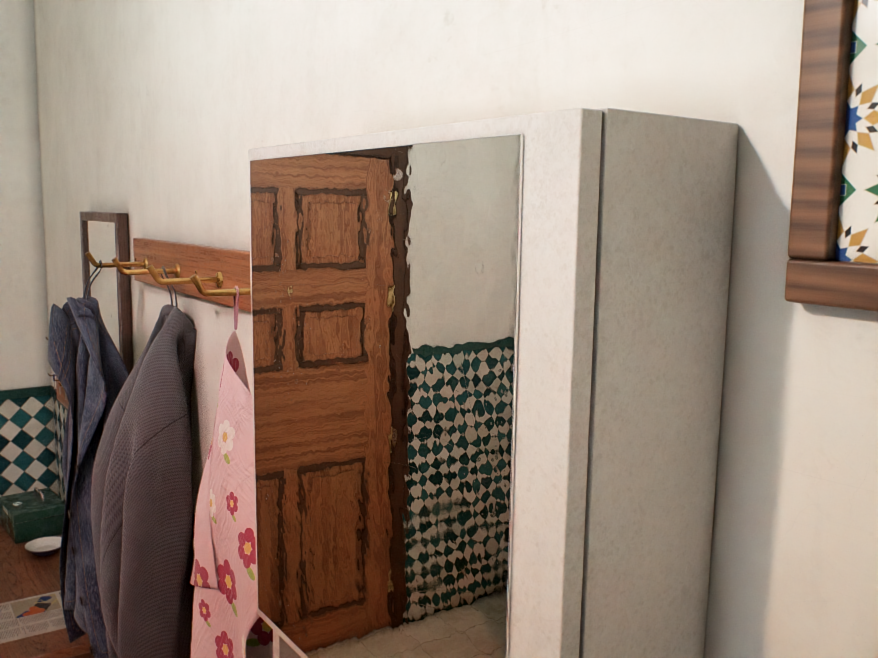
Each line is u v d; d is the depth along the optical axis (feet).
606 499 1.772
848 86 1.641
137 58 5.560
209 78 4.511
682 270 1.822
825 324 1.747
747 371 1.910
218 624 3.738
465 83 2.686
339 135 3.384
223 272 4.360
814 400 1.779
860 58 1.617
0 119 8.302
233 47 4.212
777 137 1.806
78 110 7.034
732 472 1.963
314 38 3.500
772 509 1.881
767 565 1.902
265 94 3.937
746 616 1.957
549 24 2.354
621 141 1.663
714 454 1.975
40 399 8.857
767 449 1.882
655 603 1.917
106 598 4.832
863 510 1.706
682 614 1.984
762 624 1.923
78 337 5.377
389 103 3.062
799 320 1.795
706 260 1.865
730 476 1.968
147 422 4.743
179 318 4.883
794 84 1.764
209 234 4.674
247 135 4.144
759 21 1.819
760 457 1.898
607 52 2.186
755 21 1.827
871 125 1.610
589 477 1.742
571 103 2.307
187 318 4.927
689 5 1.965
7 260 8.504
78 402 5.295
